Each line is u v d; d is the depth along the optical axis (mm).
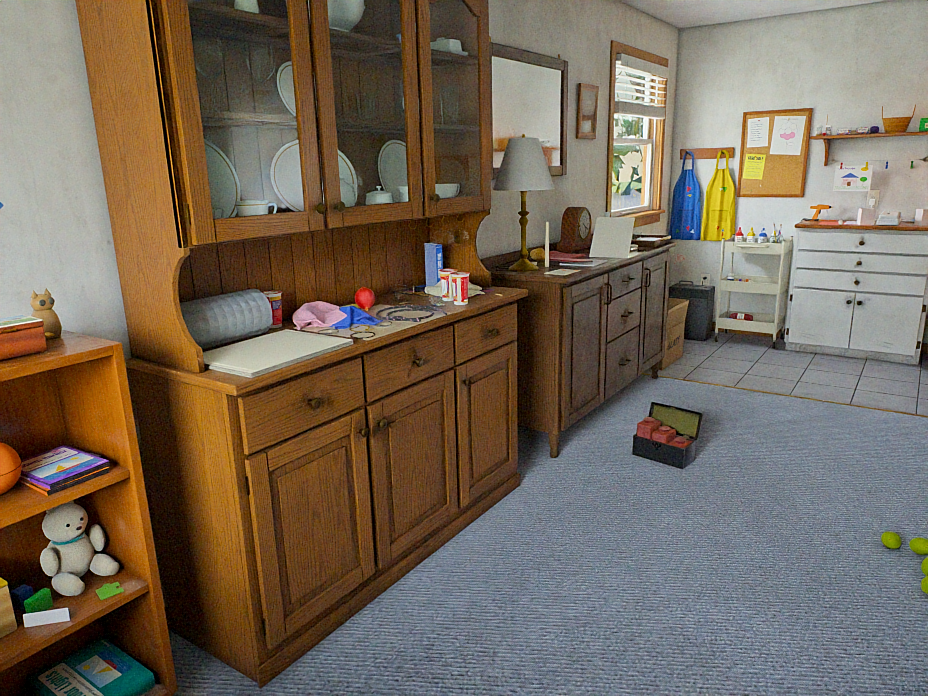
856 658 1862
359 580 2077
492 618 2066
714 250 5317
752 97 4921
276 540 1784
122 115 1598
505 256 3354
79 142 1669
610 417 3666
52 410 1678
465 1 2330
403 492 2210
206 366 1723
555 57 3587
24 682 1706
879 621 2007
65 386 1654
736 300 5310
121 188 1671
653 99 5010
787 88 4783
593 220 4256
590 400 3354
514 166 2964
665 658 1881
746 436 3368
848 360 4576
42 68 1580
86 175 1692
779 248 4716
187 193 1565
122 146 1627
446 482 2425
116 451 1581
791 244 4928
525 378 3144
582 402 3285
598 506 2722
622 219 3569
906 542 2412
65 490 1466
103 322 1775
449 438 2390
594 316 3253
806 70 4694
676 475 2971
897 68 4406
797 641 1933
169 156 1532
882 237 4311
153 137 1550
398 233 2663
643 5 4298
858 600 2104
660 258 3942
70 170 1660
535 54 3364
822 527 2524
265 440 1697
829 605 2085
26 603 1507
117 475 1538
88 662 1743
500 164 3248
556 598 2153
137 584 1638
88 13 1582
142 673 1700
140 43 1498
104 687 1657
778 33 4737
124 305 1789
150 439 1853
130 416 1526
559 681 1808
